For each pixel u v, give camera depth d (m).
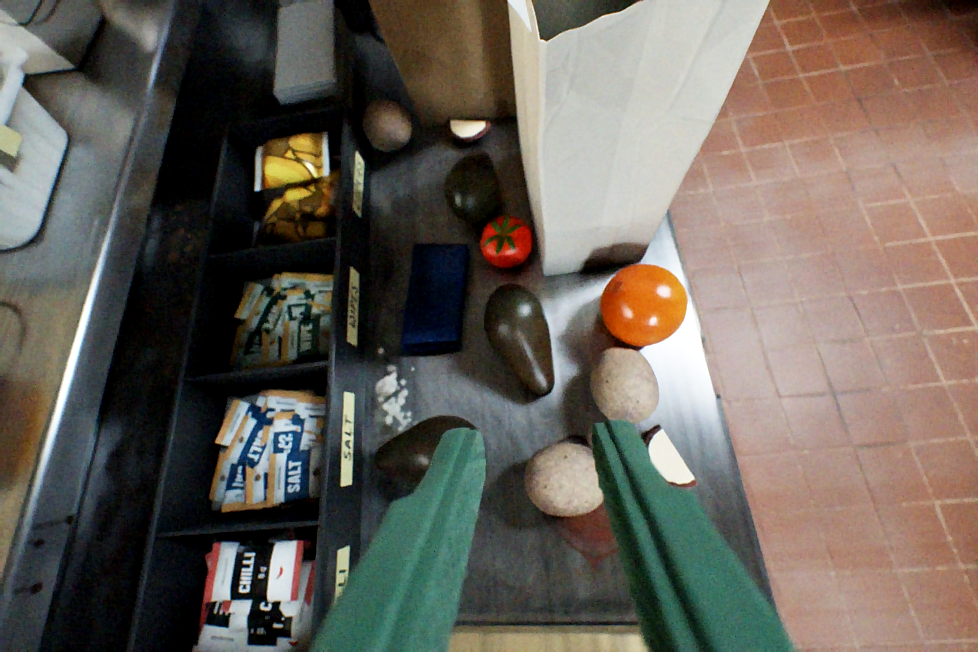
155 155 0.386
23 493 0.266
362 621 0.053
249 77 0.603
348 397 0.373
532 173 0.307
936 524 1.033
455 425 0.333
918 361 1.162
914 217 1.302
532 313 0.349
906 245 1.275
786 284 1.286
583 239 0.367
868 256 1.280
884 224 1.307
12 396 0.291
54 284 0.321
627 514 0.070
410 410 0.402
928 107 1.424
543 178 0.274
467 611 0.339
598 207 0.323
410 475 0.331
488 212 0.426
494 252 0.406
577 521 0.350
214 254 0.415
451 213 0.473
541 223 0.349
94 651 0.368
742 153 1.464
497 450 0.378
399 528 0.072
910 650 0.960
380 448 0.370
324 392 0.394
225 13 0.664
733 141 1.486
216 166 0.551
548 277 0.430
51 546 0.271
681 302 0.333
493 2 0.382
